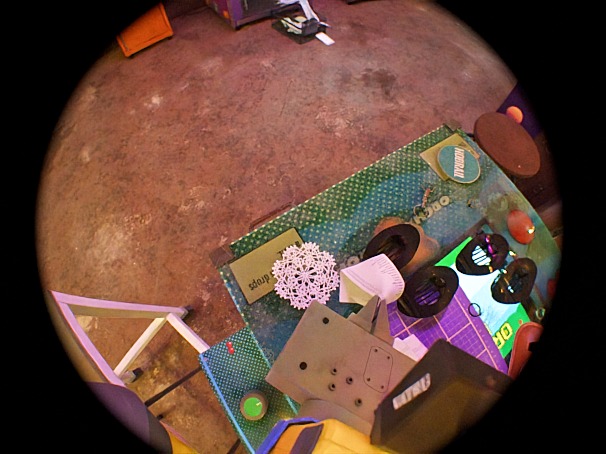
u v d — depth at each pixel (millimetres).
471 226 402
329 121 1369
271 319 352
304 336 200
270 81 1508
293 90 1471
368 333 220
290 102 1430
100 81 1619
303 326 207
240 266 382
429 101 1439
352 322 233
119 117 1433
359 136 1326
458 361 70
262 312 356
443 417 64
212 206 1175
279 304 360
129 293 1020
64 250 1096
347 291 358
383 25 1795
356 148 1295
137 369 860
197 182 1228
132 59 1697
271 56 1614
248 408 369
